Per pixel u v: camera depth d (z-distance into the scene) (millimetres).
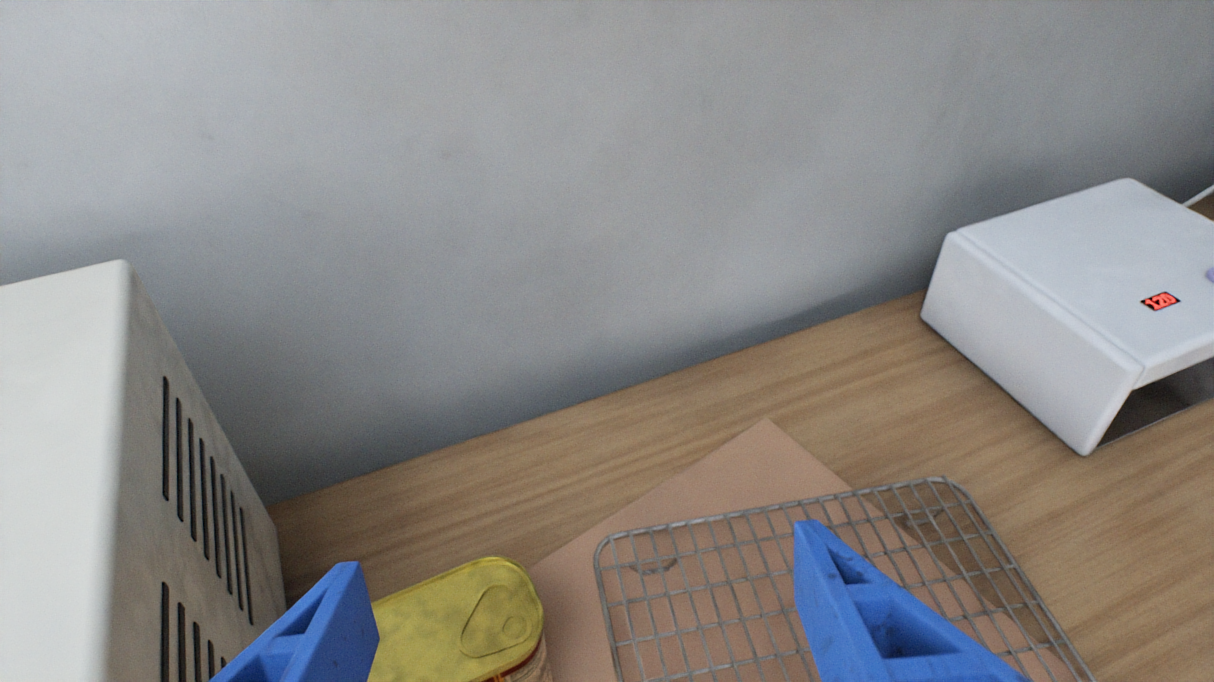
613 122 474
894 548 480
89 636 207
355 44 385
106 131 363
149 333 335
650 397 584
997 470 525
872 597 109
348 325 487
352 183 429
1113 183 632
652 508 506
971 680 95
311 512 511
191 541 305
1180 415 559
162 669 238
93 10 332
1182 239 571
